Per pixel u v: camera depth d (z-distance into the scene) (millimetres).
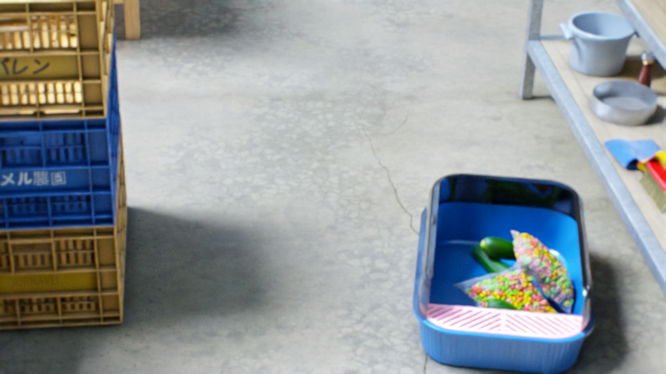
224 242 3255
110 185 2759
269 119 3823
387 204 3431
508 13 4542
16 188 2756
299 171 3567
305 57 4193
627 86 3542
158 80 4025
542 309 2957
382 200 3447
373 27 4410
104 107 2662
